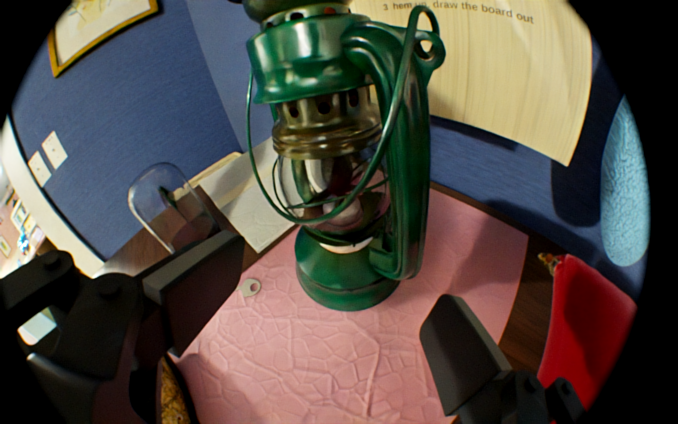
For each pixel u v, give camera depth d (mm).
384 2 108
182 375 141
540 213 164
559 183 127
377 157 56
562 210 134
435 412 95
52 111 203
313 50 58
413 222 89
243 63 418
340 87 67
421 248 102
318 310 177
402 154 70
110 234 546
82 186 406
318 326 166
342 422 106
